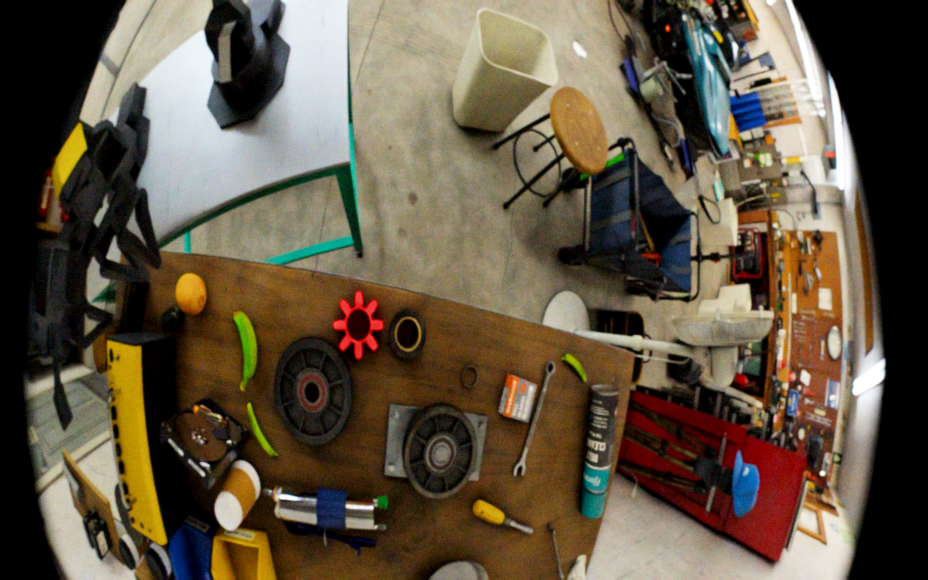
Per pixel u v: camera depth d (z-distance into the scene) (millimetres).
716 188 2327
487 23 885
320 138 421
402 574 481
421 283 1342
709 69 1030
